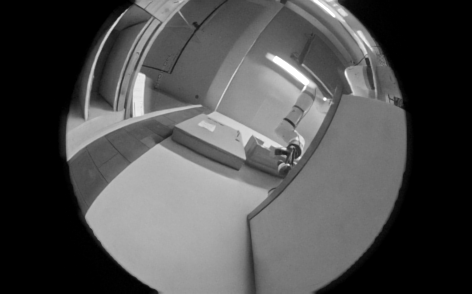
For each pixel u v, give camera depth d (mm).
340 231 55
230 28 1481
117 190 128
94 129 166
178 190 277
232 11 1225
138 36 164
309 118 1898
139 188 192
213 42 1626
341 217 71
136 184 193
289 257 93
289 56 1453
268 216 229
